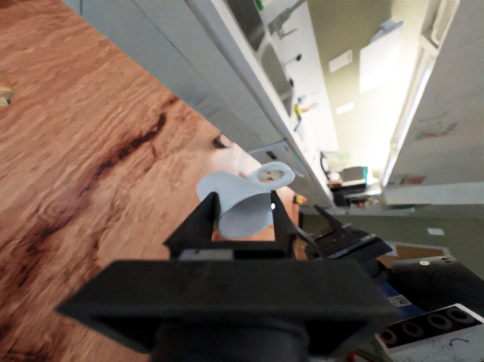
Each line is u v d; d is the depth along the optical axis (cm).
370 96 101.8
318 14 68.1
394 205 198.3
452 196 157.2
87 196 23.5
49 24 22.6
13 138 18.9
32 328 18.3
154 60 54.3
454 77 66.5
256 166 68.7
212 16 40.0
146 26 45.0
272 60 80.2
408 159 129.0
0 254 17.2
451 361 10.9
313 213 305.2
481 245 183.2
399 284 17.6
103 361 22.7
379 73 79.2
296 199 102.5
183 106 40.3
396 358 11.9
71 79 23.7
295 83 98.3
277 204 9.8
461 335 10.9
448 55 59.6
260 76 56.5
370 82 84.1
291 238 6.7
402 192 184.0
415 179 161.8
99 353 22.4
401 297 15.1
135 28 45.8
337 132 138.6
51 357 19.1
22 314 17.9
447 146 108.1
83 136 24.0
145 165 30.9
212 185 15.3
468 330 10.9
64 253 21.0
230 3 61.9
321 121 126.5
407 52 77.0
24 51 20.4
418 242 215.5
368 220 264.1
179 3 39.4
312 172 123.9
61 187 21.5
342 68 87.7
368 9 64.8
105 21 45.1
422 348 11.5
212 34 45.9
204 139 45.0
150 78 34.0
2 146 18.2
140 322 6.1
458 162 124.2
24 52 20.4
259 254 6.3
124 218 26.9
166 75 59.3
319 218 317.2
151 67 57.0
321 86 98.0
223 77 57.2
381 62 74.4
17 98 19.5
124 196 27.4
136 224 28.3
